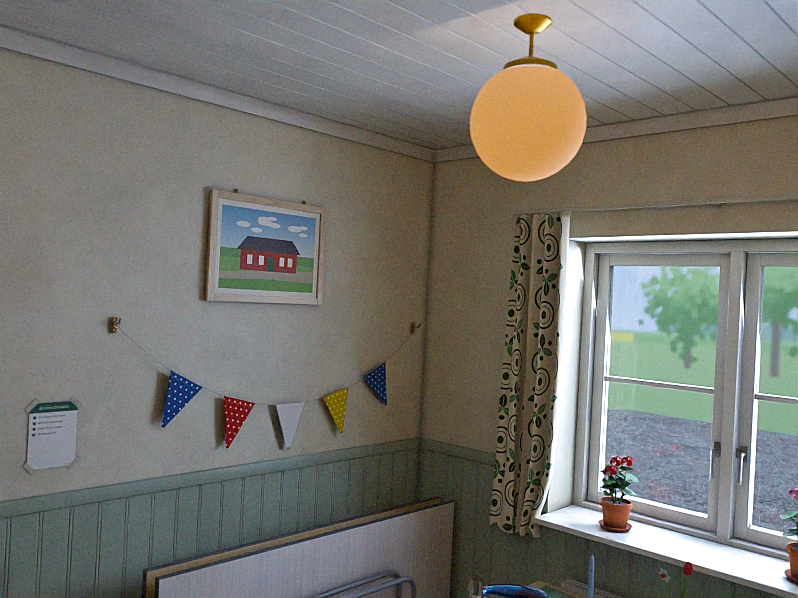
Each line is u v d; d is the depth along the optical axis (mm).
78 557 2361
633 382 3061
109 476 2429
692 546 2689
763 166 2494
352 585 2878
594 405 3176
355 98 2678
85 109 2327
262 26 2004
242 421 2772
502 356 3237
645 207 2713
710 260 2846
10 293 2184
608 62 2154
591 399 3187
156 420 2545
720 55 2050
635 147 2827
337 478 3176
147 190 2490
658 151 2760
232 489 2782
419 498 3553
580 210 2890
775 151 2469
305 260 2987
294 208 2922
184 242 2599
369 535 2971
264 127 2832
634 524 2931
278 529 2951
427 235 3553
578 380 3190
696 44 1976
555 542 3011
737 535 2739
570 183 3024
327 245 3088
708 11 1758
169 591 2321
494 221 3294
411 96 2615
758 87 2316
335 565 2840
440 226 3523
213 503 2723
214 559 2536
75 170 2311
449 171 3494
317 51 2185
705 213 2627
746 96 2416
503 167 1825
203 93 2616
